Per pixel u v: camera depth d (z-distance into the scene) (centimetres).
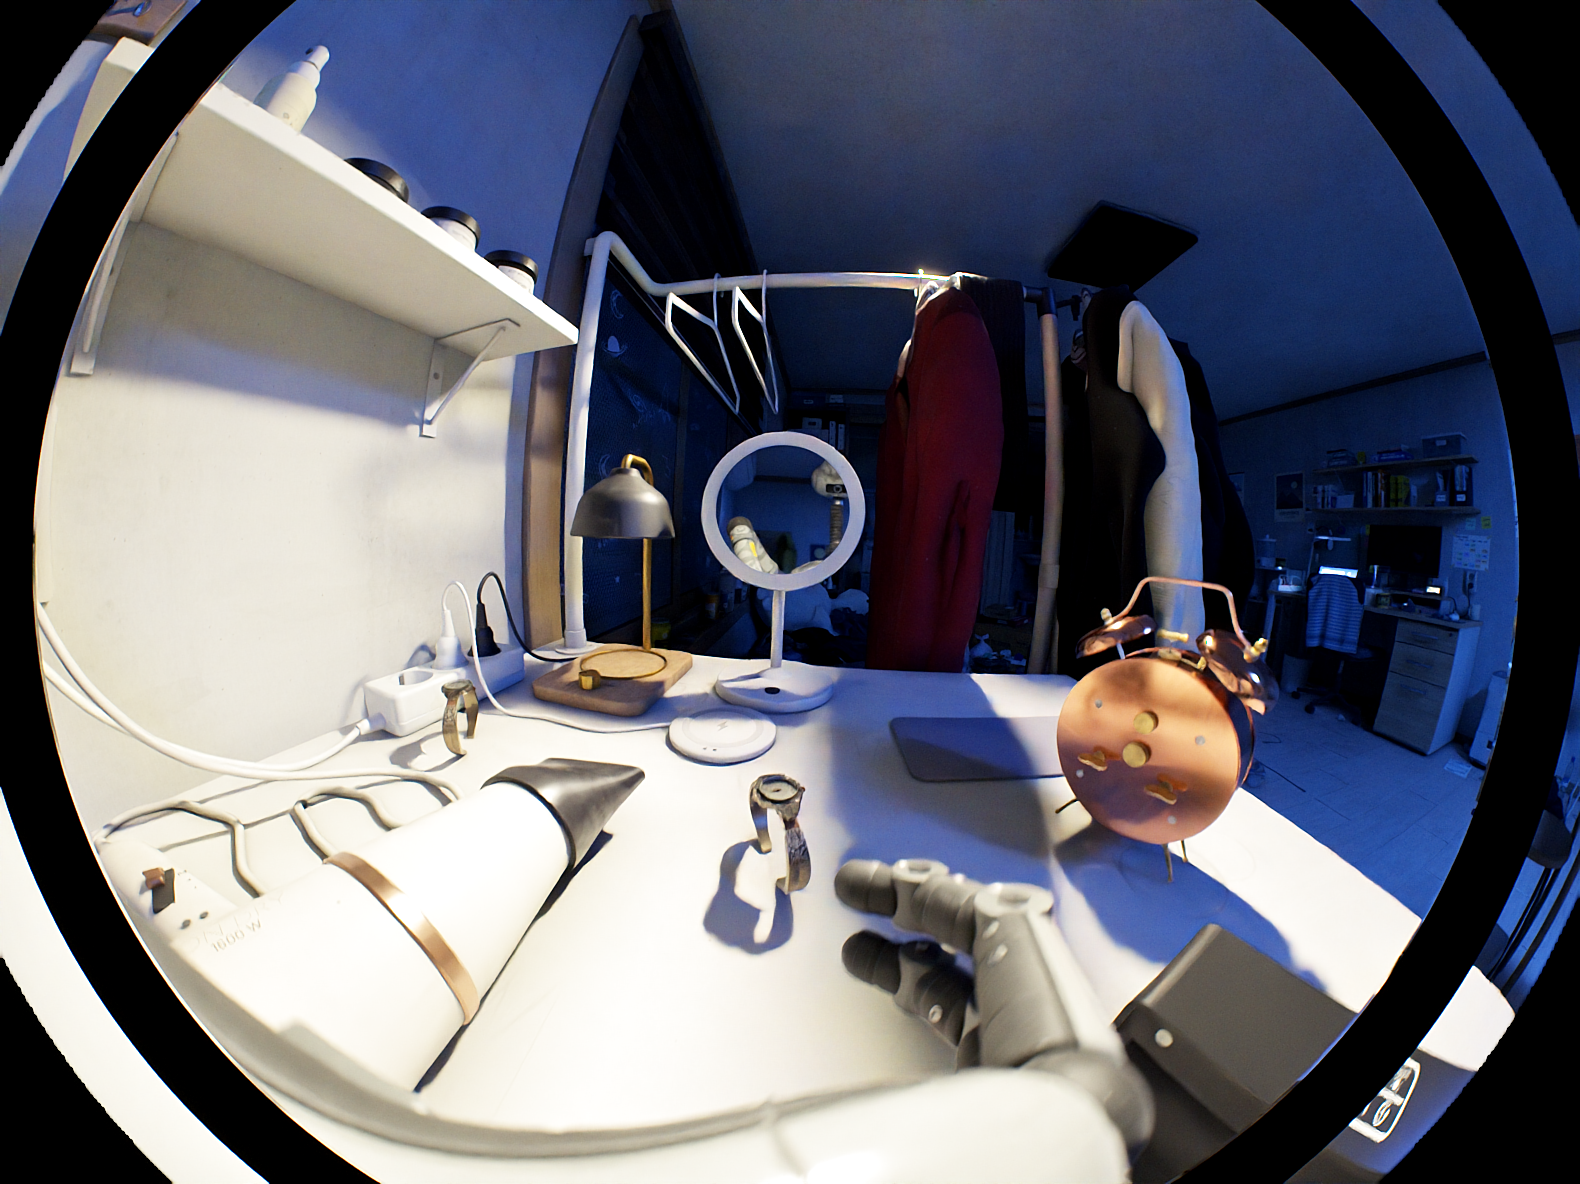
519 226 40.1
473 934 8.2
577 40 34.2
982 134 82.5
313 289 18.7
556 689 35.5
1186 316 141.6
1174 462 37.1
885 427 81.5
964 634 48.1
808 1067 8.0
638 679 40.2
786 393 348.2
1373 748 76.1
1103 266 122.4
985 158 92.0
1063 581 57.9
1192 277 113.2
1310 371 132.3
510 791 14.4
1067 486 56.8
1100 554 47.6
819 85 74.0
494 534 46.1
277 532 19.9
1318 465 160.3
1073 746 19.8
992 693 42.4
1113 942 10.9
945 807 23.1
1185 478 36.9
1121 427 40.9
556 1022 8.6
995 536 335.9
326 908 5.4
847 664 143.3
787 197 123.9
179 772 10.0
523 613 52.1
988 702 39.9
